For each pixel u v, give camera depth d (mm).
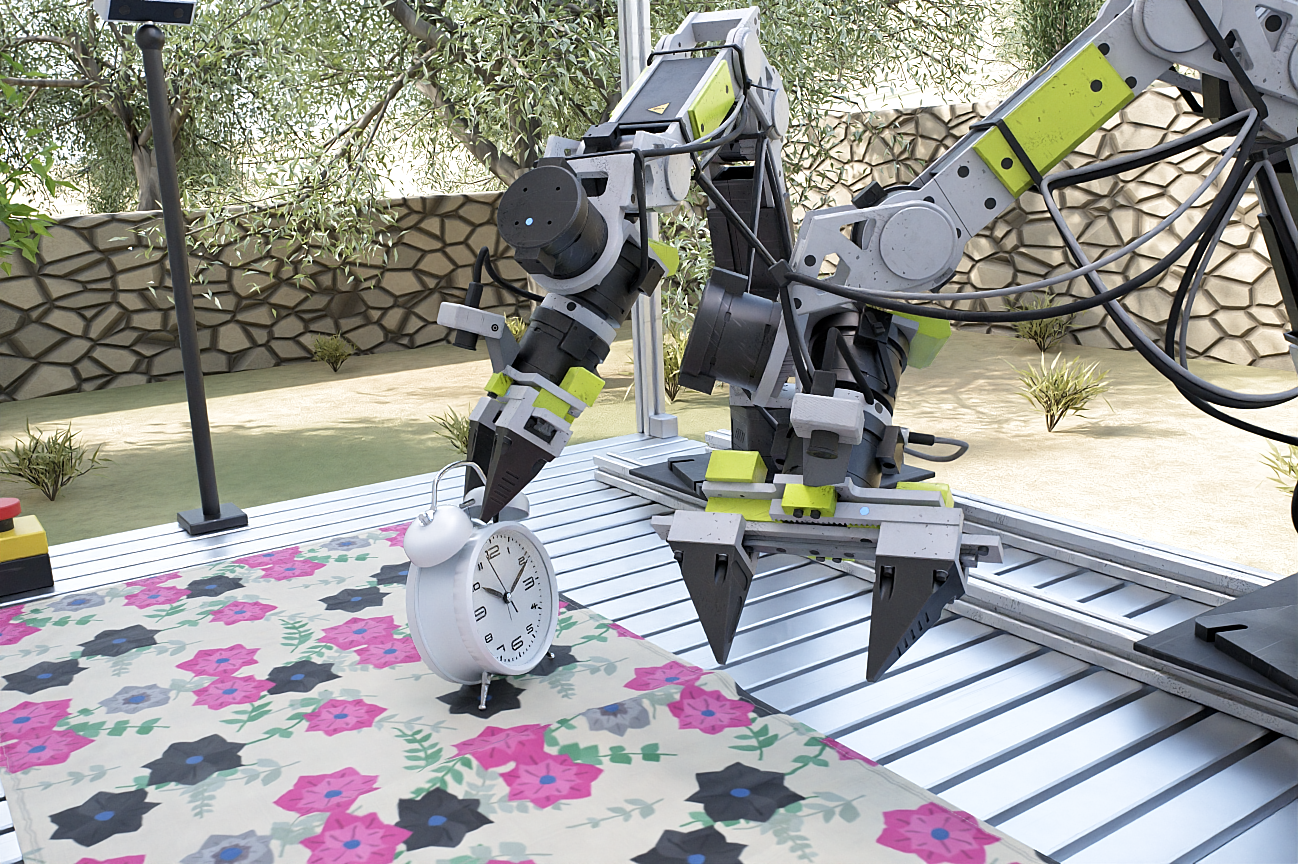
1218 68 637
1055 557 1039
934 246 668
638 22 1472
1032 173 656
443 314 807
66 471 4795
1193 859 613
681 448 1501
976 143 660
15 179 5068
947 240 666
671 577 1039
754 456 692
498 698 815
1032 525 1054
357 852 637
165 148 1164
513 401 788
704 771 706
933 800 663
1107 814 643
